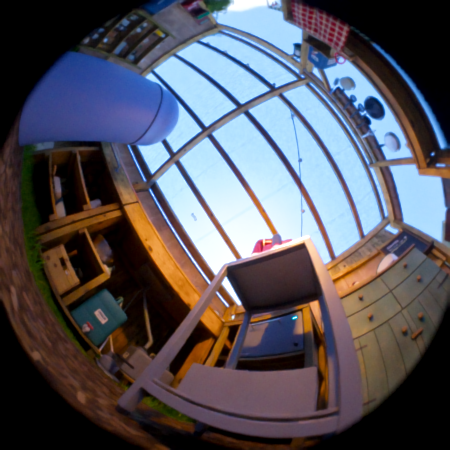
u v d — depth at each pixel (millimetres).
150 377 178
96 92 233
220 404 129
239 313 1961
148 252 898
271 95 1320
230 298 2157
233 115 1496
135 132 597
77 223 559
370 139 918
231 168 1741
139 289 1251
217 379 197
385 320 299
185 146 1656
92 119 319
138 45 658
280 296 665
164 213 2108
